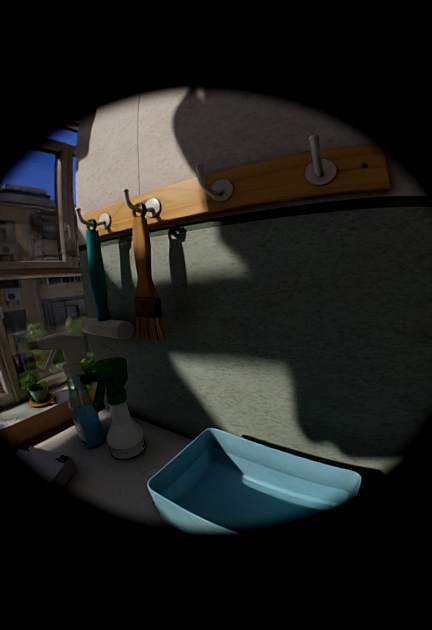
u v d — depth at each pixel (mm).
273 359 310
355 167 207
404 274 217
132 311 430
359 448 271
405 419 237
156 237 367
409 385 231
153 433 435
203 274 337
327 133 220
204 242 326
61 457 308
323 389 283
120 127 361
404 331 227
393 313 229
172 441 411
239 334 328
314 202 247
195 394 393
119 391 356
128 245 402
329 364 274
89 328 415
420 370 223
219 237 313
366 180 205
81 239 469
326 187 225
